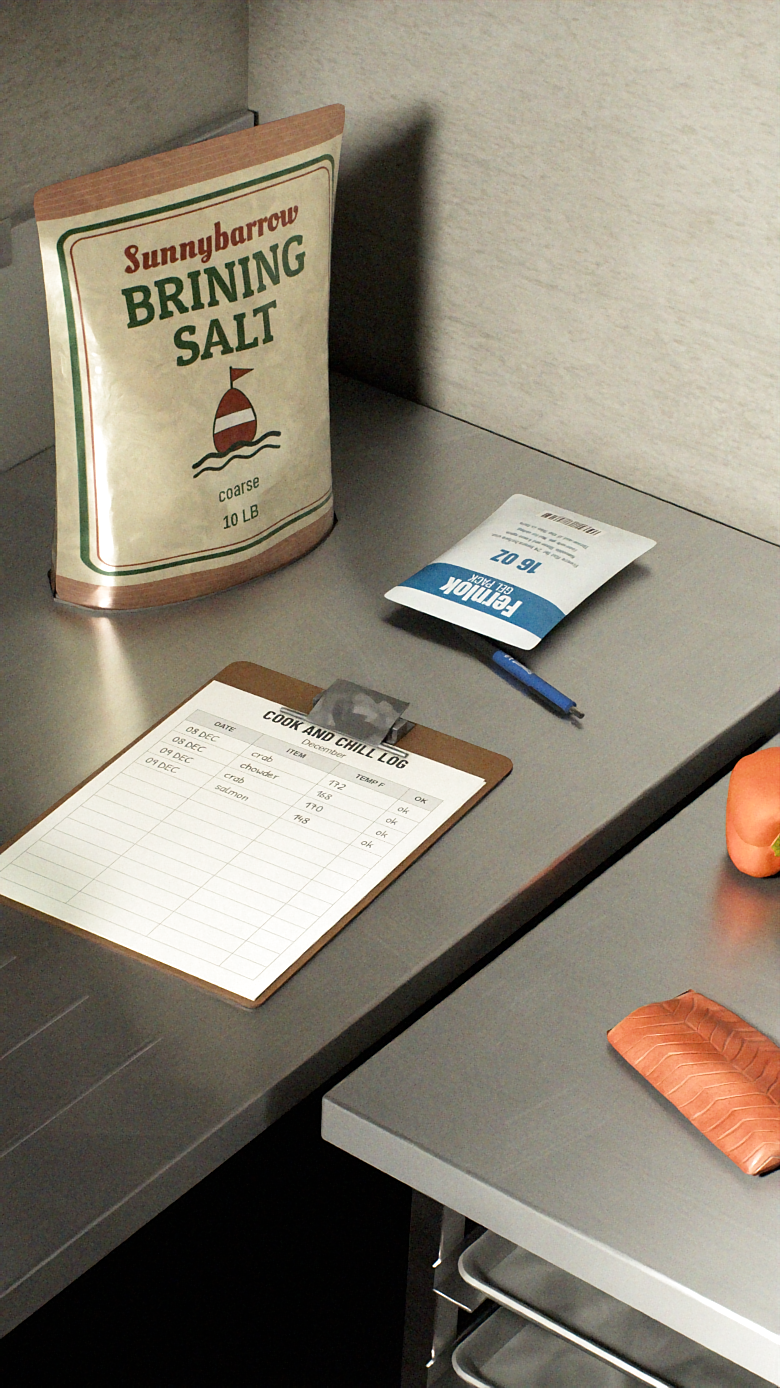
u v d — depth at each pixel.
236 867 2.070
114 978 1.983
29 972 1.985
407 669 2.271
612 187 2.362
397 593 2.326
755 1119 1.865
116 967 1.992
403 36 2.414
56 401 2.222
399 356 2.587
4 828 2.105
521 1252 2.008
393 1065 1.925
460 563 2.346
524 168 2.406
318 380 2.324
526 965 2.006
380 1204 2.748
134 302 2.182
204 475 2.277
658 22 2.261
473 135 2.420
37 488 2.457
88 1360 2.590
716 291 2.351
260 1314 2.637
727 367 2.381
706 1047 1.919
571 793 2.156
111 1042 1.934
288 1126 2.824
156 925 2.019
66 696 2.230
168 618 2.315
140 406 2.221
